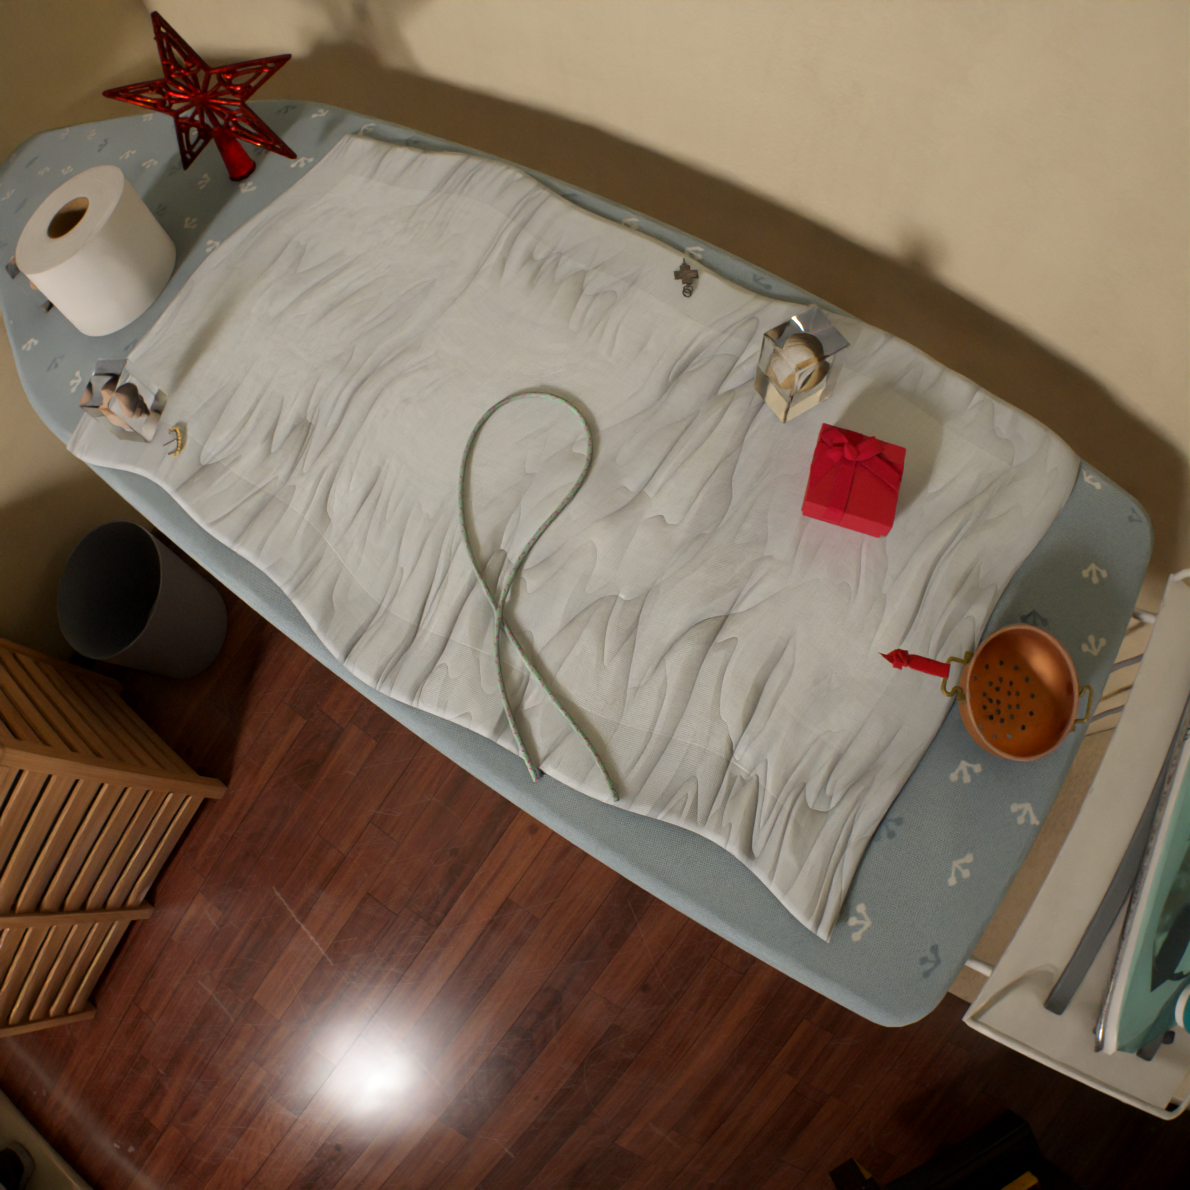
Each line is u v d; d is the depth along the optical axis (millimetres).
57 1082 1173
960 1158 985
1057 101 343
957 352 613
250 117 526
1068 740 417
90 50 719
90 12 674
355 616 472
